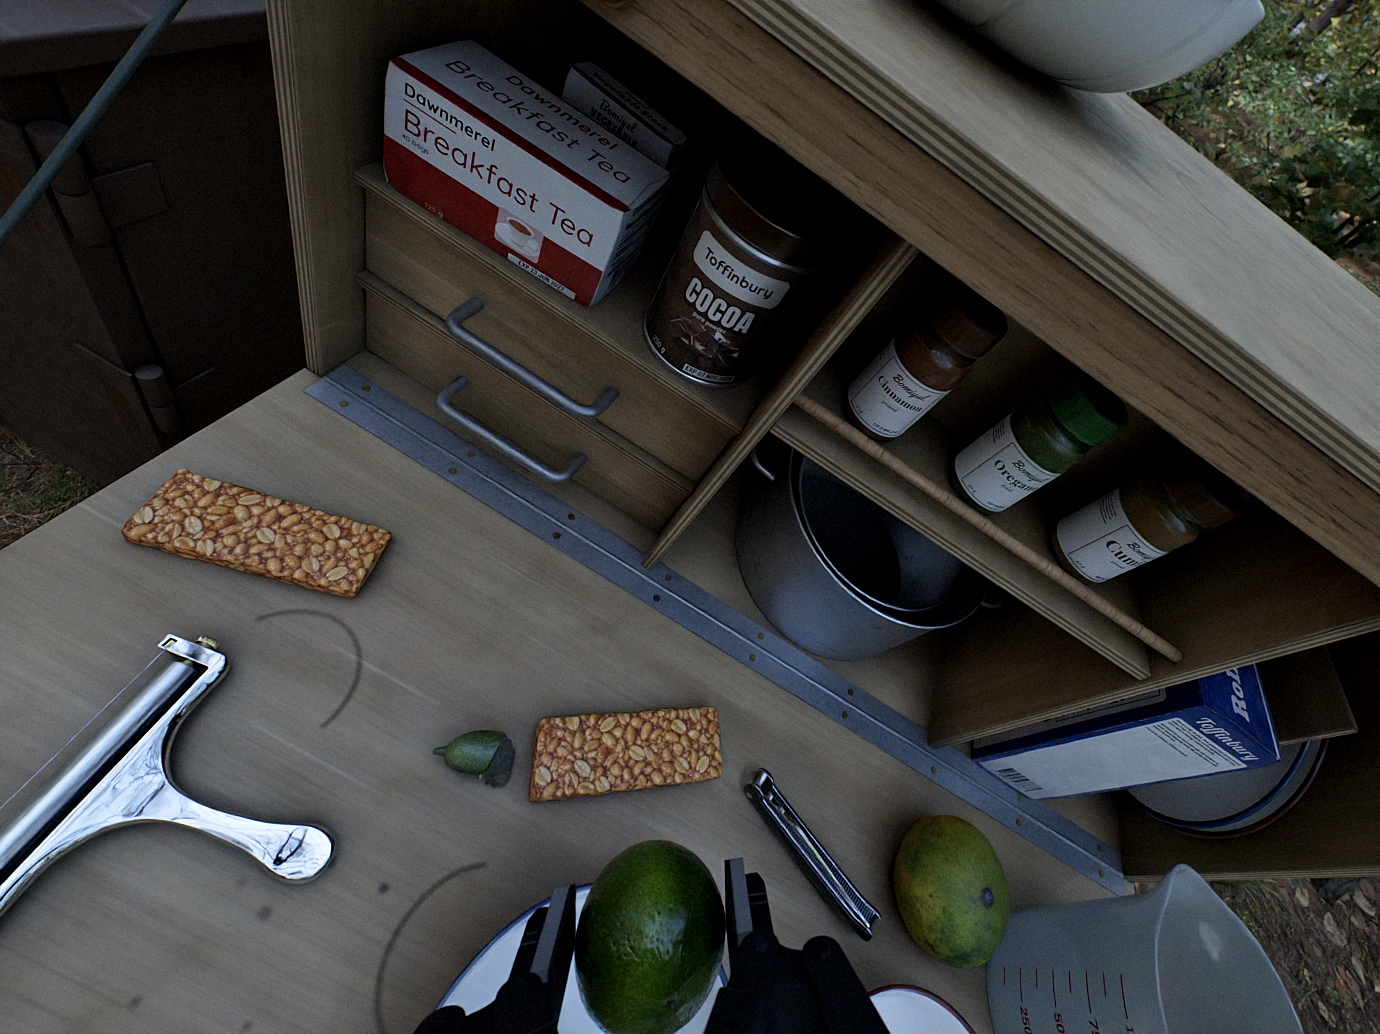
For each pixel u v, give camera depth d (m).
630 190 0.328
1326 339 0.282
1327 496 0.224
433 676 0.362
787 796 0.420
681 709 0.406
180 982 0.257
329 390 0.429
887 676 0.516
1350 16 29.857
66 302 0.475
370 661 0.351
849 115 0.196
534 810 0.348
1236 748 0.376
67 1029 0.238
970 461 0.353
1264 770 0.437
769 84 0.199
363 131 0.332
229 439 0.383
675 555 0.486
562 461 0.467
